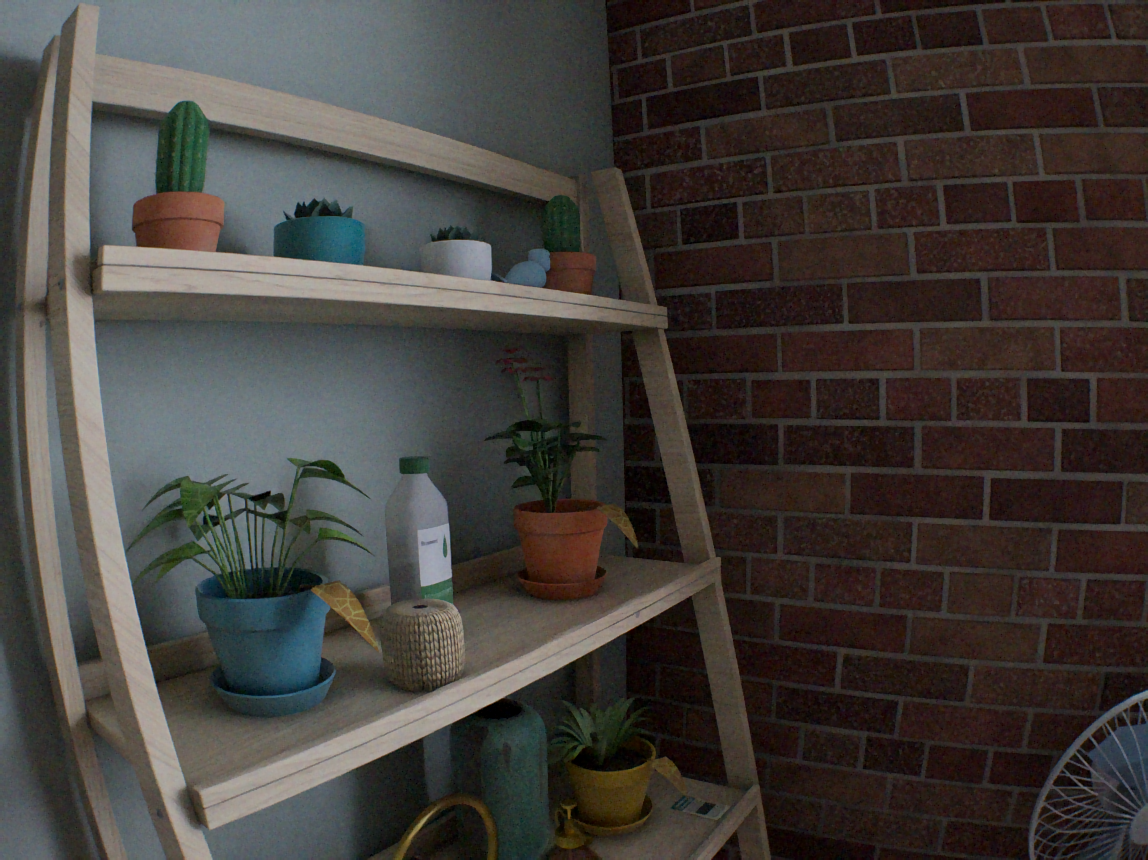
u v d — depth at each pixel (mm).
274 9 749
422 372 987
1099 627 931
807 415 1206
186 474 708
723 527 1308
